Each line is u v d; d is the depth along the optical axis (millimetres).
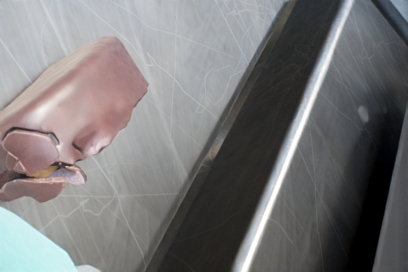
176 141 222
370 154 316
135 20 229
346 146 302
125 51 183
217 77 251
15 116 159
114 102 169
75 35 207
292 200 257
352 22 355
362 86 336
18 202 171
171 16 245
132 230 194
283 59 345
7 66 184
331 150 292
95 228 185
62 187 161
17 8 194
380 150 325
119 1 227
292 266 242
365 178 304
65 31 204
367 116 328
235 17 275
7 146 159
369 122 327
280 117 293
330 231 268
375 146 323
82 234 181
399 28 377
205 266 234
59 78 165
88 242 182
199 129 233
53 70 182
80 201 185
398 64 379
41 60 193
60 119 161
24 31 193
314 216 264
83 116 164
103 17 218
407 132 303
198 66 245
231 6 276
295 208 257
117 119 170
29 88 179
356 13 363
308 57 328
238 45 269
